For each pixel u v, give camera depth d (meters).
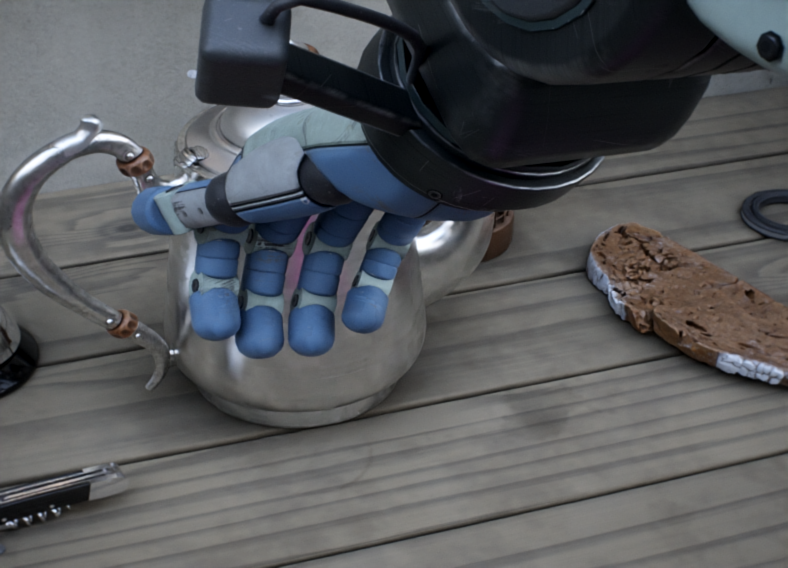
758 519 0.700
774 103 1.055
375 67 0.374
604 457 0.737
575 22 0.298
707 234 0.908
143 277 0.861
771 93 1.068
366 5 0.997
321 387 0.718
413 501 0.709
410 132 0.367
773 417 0.764
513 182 0.373
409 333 0.738
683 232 0.910
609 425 0.757
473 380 0.786
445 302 0.845
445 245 0.770
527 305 0.844
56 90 0.962
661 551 0.682
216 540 0.685
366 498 0.710
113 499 0.706
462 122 0.346
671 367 0.798
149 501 0.706
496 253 0.880
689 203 0.938
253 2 0.318
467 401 0.772
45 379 0.781
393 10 0.362
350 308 0.492
